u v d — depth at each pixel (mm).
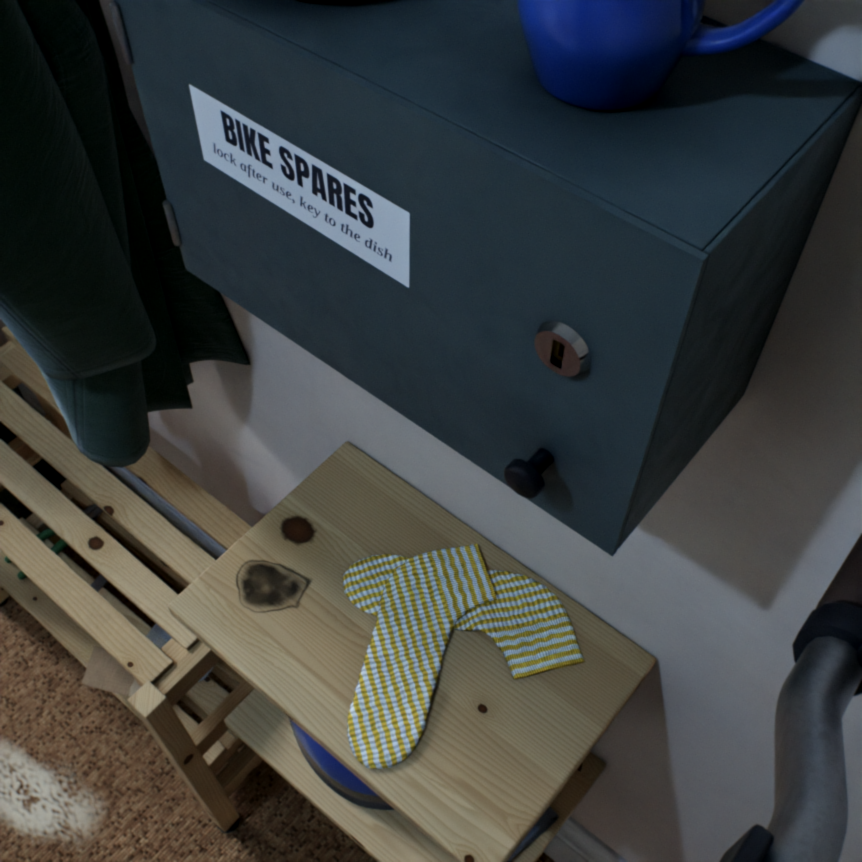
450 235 442
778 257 457
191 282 1000
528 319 444
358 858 1481
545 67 394
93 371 932
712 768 960
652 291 380
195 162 554
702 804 1032
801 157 389
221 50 466
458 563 933
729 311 433
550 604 912
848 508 598
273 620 906
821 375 545
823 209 476
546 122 400
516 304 442
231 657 884
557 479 516
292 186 502
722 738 905
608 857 1336
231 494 1433
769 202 386
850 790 812
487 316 463
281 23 444
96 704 1623
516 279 431
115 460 1094
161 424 1442
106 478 1292
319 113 448
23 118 687
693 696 889
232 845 1491
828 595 372
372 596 915
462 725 848
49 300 797
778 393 576
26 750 1576
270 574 934
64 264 786
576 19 364
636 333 401
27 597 1552
